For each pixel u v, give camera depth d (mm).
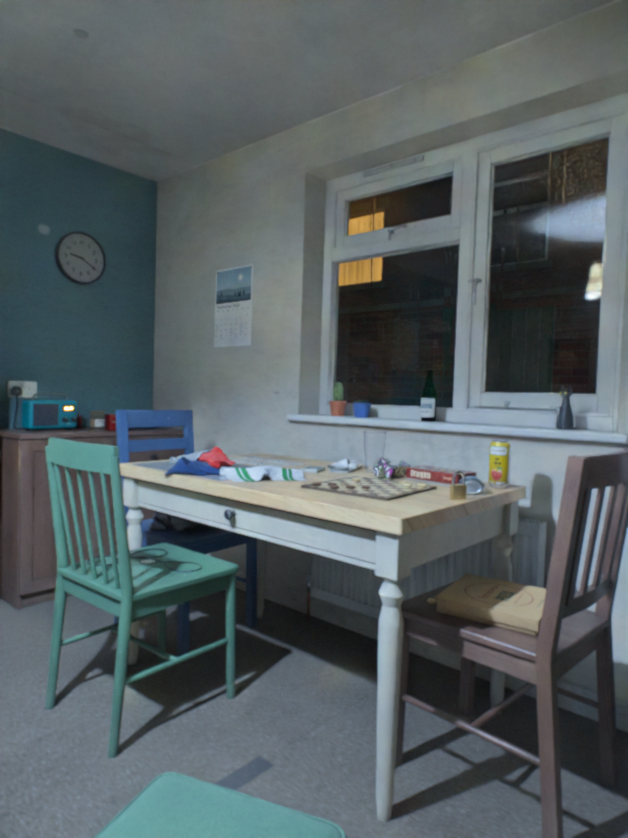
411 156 2511
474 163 2317
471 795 1505
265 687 2028
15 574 2677
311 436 2713
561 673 1372
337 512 1443
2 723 1762
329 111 2604
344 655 2298
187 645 2248
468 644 1456
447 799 1487
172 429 3281
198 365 3281
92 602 1742
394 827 1384
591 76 1884
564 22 1938
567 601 1330
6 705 1862
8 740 1678
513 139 2210
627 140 1951
